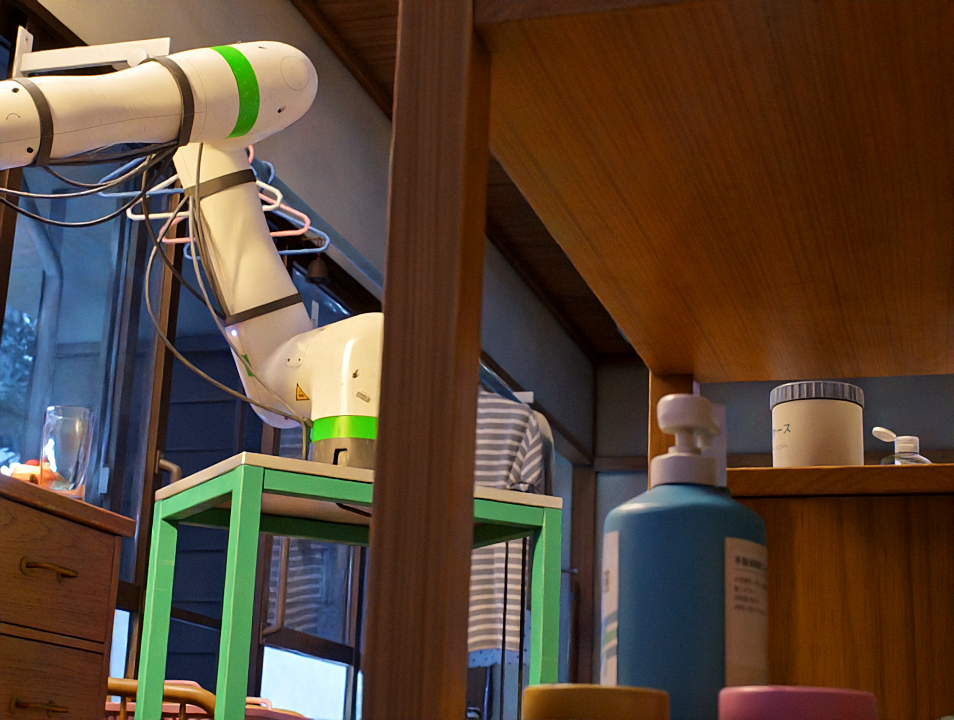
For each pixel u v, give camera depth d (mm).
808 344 1246
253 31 4154
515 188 5771
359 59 4811
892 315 1167
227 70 2130
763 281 1105
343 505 2191
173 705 2644
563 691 719
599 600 7532
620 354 7805
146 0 3604
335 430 2179
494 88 825
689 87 815
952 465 1319
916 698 1286
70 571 2210
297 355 2278
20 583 2152
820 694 678
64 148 1986
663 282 1115
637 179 936
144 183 2216
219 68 2124
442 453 703
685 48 774
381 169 5041
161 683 2168
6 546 2124
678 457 866
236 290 2345
